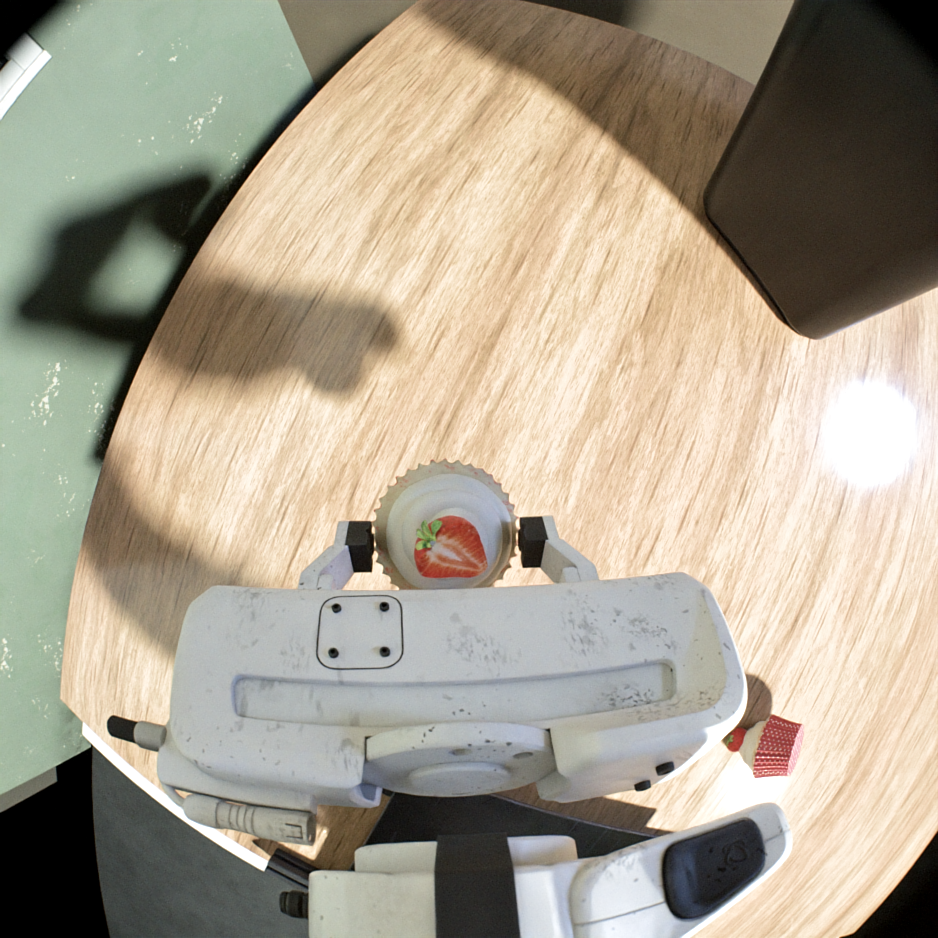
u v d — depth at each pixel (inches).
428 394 16.14
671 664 5.43
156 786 15.44
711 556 15.22
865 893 12.24
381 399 16.21
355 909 2.51
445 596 6.32
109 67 17.00
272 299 16.76
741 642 14.88
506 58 17.38
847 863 12.95
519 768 4.81
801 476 15.22
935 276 7.37
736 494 15.33
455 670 5.39
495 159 16.80
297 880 13.67
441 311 16.35
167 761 4.29
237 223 17.21
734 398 15.59
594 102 16.90
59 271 24.70
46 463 30.87
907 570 14.51
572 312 16.12
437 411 16.08
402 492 8.32
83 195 23.08
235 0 22.12
